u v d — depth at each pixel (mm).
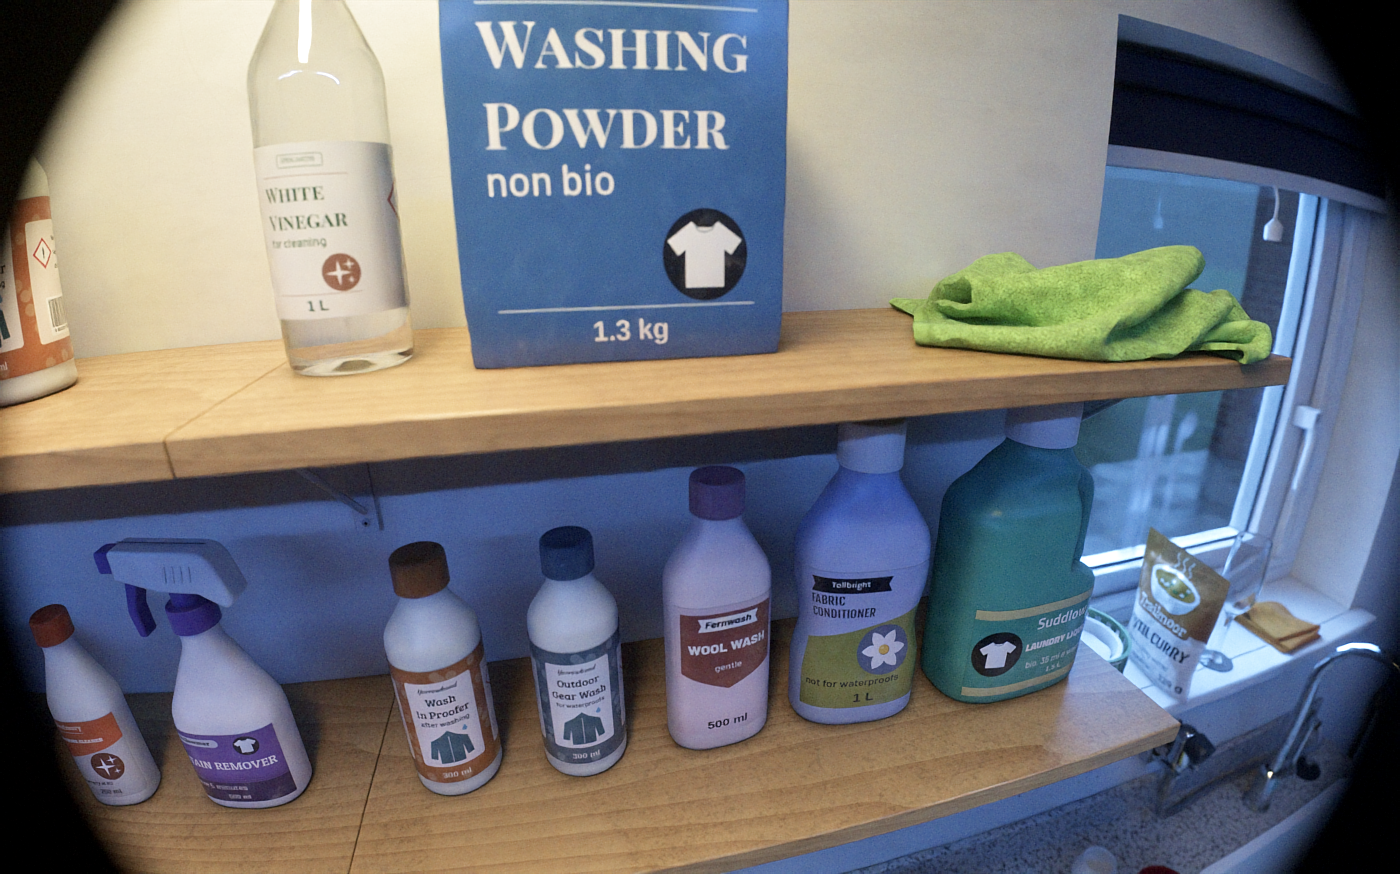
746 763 488
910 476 652
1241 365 382
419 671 411
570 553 425
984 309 424
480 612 588
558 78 317
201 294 449
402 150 453
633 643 630
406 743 501
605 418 295
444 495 545
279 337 473
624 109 329
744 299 376
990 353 391
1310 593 1061
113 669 520
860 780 469
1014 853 912
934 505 671
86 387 342
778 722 529
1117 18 544
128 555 363
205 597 381
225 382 342
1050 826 911
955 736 508
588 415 293
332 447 270
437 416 278
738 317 379
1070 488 493
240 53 404
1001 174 569
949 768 476
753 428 315
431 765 440
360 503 523
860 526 467
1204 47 608
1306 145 767
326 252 325
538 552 582
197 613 383
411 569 403
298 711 528
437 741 431
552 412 289
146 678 530
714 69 332
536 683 458
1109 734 497
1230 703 967
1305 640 918
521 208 334
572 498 573
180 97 402
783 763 487
